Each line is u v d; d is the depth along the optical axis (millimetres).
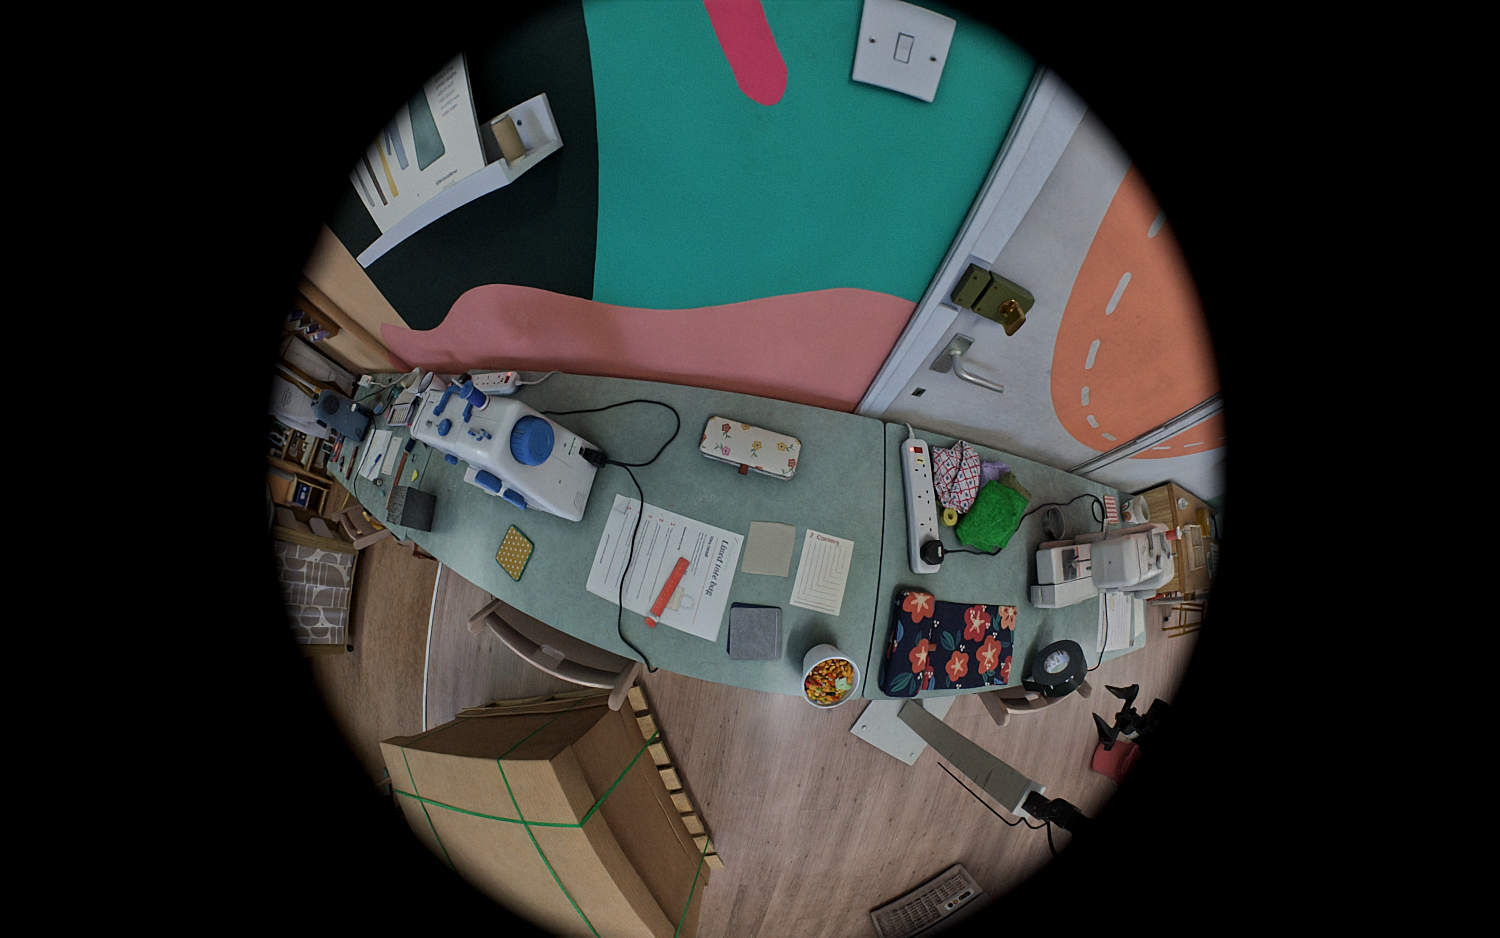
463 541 545
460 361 764
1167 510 419
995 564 527
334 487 1327
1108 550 306
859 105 163
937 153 180
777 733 991
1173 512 389
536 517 571
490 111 142
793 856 735
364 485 589
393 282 373
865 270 356
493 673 1014
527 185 259
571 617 503
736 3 85
